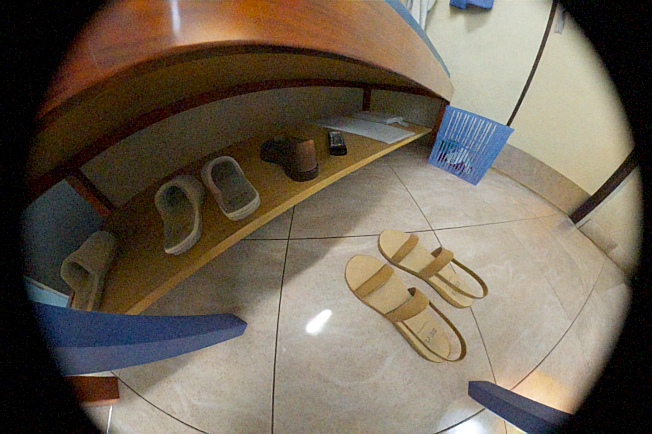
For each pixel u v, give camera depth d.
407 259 0.281
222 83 0.316
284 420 0.106
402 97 0.840
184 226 0.188
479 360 0.133
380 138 0.495
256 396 0.127
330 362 0.171
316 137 0.511
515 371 0.094
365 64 0.140
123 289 0.110
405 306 0.170
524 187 0.551
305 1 0.052
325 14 0.067
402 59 0.159
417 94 0.712
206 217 0.225
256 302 0.236
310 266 0.292
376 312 0.224
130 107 0.135
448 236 0.330
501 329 0.156
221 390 0.122
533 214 0.376
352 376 0.155
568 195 0.327
